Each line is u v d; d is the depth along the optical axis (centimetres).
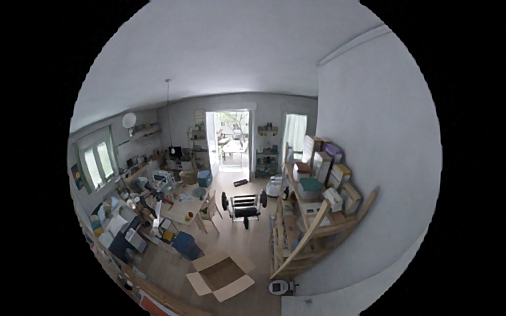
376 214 27.4
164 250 114.2
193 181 205.6
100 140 88.4
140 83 69.3
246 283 75.6
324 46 43.5
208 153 327.0
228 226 203.2
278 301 60.1
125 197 150.5
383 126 27.4
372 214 30.3
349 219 41.3
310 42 44.7
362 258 22.2
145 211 153.7
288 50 64.8
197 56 67.5
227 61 91.8
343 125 63.5
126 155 208.0
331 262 46.4
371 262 14.3
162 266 80.8
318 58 65.7
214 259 106.4
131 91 73.5
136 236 85.3
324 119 91.0
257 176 388.5
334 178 61.3
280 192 122.0
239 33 43.4
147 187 128.4
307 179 67.9
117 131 156.3
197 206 157.3
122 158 189.2
